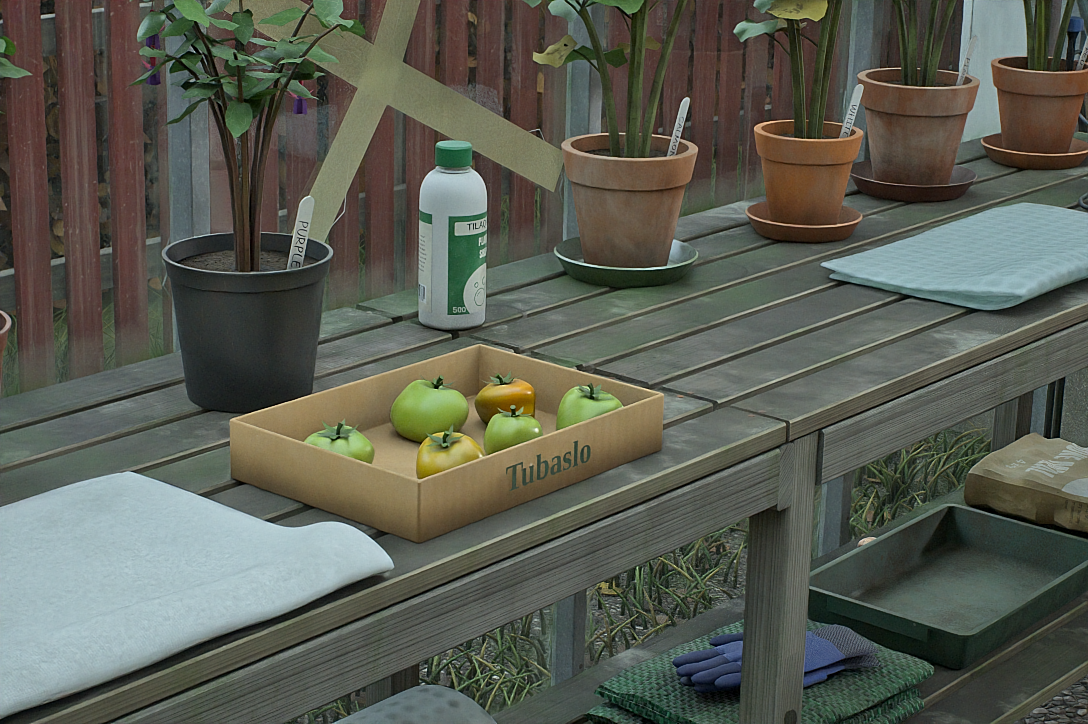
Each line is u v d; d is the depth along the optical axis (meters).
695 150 2.417
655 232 2.412
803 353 2.192
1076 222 2.705
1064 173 3.030
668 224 2.421
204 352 1.962
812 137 2.620
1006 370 2.283
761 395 2.061
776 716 2.084
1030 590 2.930
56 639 1.432
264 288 1.931
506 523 1.736
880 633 2.742
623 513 1.825
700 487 1.899
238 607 1.520
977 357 2.234
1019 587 2.939
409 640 1.647
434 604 1.661
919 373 2.151
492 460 1.736
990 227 2.663
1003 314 2.345
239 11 1.996
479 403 1.928
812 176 2.602
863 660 2.537
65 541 1.664
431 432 1.885
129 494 1.756
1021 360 2.304
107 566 1.620
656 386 2.100
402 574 1.633
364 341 2.197
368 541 1.627
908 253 2.523
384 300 2.342
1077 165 3.069
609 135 2.422
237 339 1.948
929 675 2.566
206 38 1.970
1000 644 2.758
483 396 1.923
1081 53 3.018
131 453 1.870
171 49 2.136
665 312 2.322
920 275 2.439
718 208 2.783
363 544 1.622
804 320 2.305
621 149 2.488
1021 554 3.014
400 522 1.698
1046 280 2.346
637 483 1.832
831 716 2.446
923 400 2.163
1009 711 2.589
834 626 2.594
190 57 1.954
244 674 1.522
